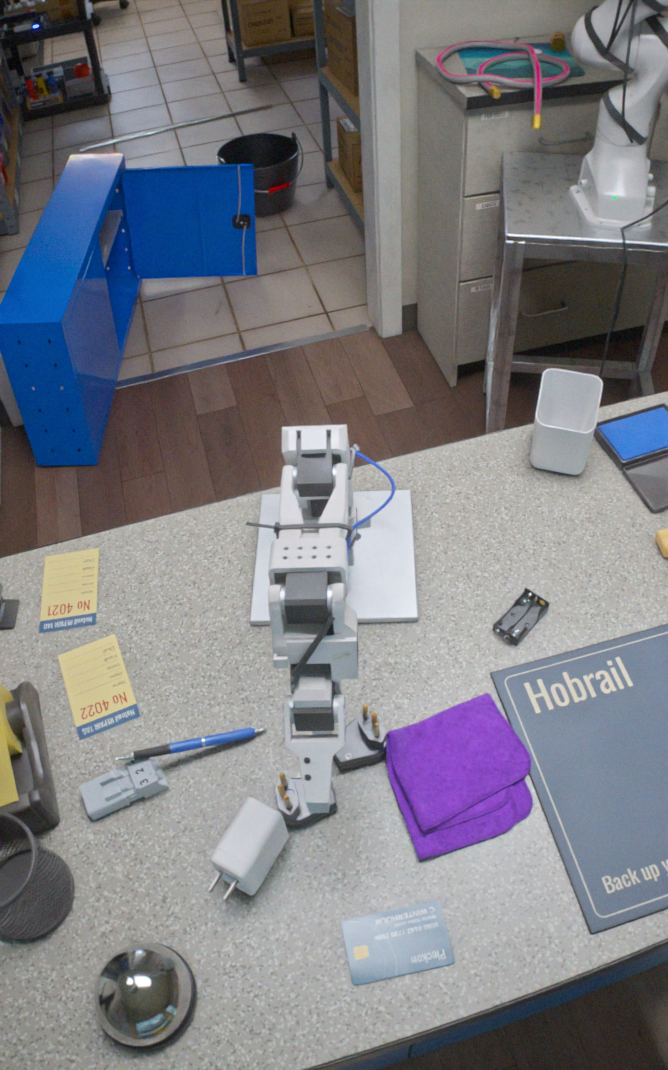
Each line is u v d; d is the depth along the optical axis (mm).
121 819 711
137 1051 585
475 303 2206
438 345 2454
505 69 1833
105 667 814
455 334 2287
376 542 894
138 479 2257
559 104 1822
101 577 889
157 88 4141
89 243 2151
